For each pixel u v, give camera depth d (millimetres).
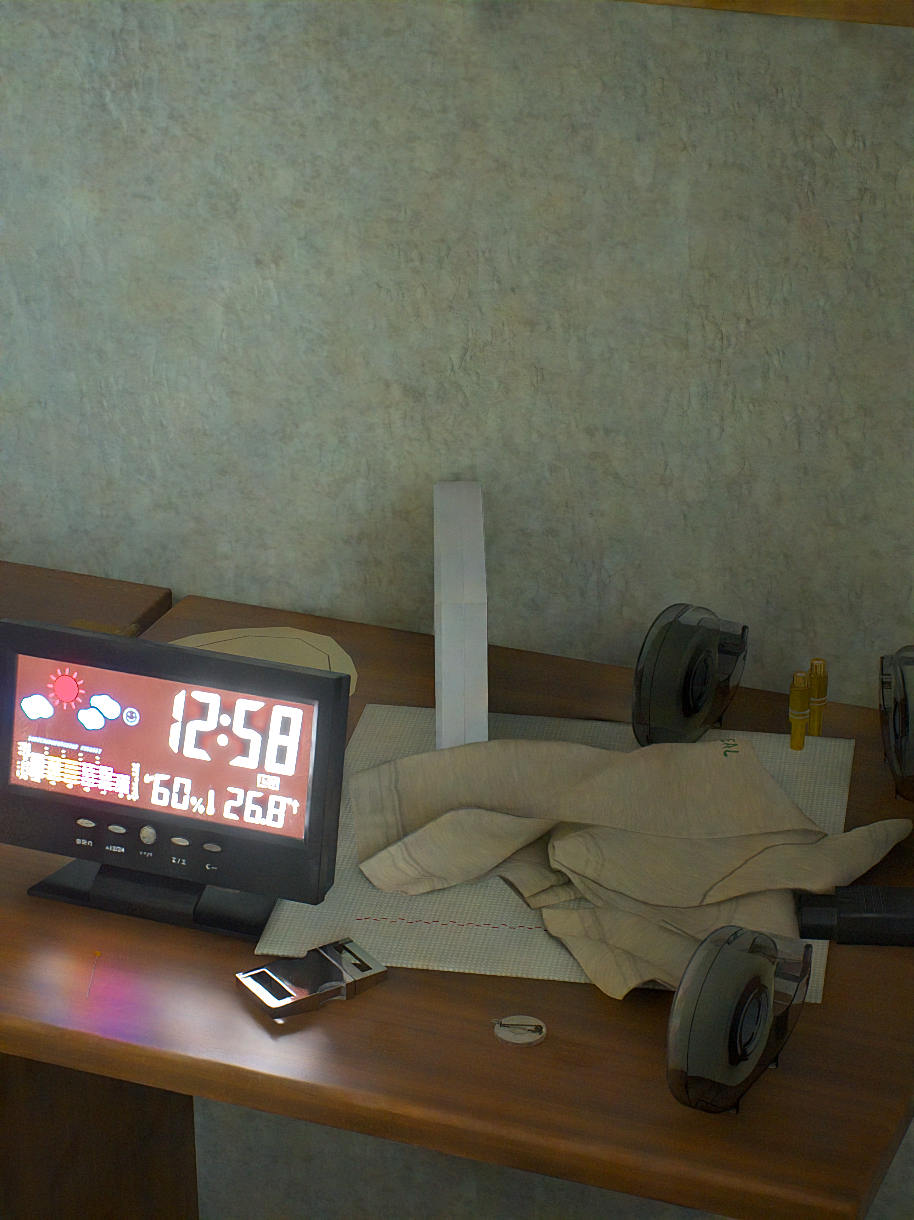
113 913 1469
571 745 1578
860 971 1418
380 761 1605
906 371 1604
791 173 1585
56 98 1730
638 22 1584
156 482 1806
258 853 1438
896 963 1424
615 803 1512
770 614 1689
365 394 1730
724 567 1688
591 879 1467
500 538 1734
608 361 1666
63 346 1794
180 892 1457
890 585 1655
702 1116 1313
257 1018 1384
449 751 1558
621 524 1702
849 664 1683
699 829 1513
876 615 1665
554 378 1682
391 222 1682
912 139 1554
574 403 1684
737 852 1498
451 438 1721
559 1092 1330
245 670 1425
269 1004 1377
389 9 1633
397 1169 1942
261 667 1422
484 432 1712
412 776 1548
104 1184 1844
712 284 1626
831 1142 1295
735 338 1633
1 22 1724
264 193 1704
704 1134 1300
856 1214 1256
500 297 1675
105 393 1795
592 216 1636
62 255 1769
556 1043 1365
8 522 1858
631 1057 1354
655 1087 1333
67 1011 1391
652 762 1545
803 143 1576
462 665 1552
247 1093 1349
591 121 1615
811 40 1553
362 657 1722
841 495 1645
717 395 1650
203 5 1673
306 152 1685
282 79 1673
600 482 1697
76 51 1714
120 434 1803
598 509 1704
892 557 1648
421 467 1735
